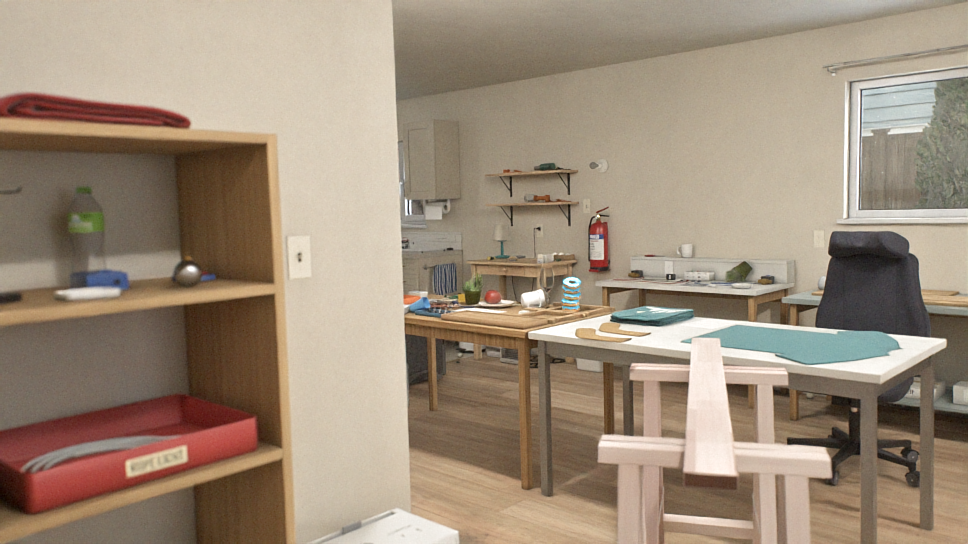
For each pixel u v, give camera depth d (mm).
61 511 1320
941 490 3589
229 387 1743
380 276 2295
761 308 5491
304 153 2091
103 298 1403
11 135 1298
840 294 4085
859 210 5098
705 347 2712
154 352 1817
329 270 2163
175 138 1426
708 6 4389
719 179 5626
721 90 5564
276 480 1639
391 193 2314
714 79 5593
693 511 3397
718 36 5217
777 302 5411
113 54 1729
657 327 3591
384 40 2275
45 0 1631
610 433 4181
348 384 2225
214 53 1898
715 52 5573
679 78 5776
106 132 1340
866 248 3865
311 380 2133
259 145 1582
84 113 1389
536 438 4485
